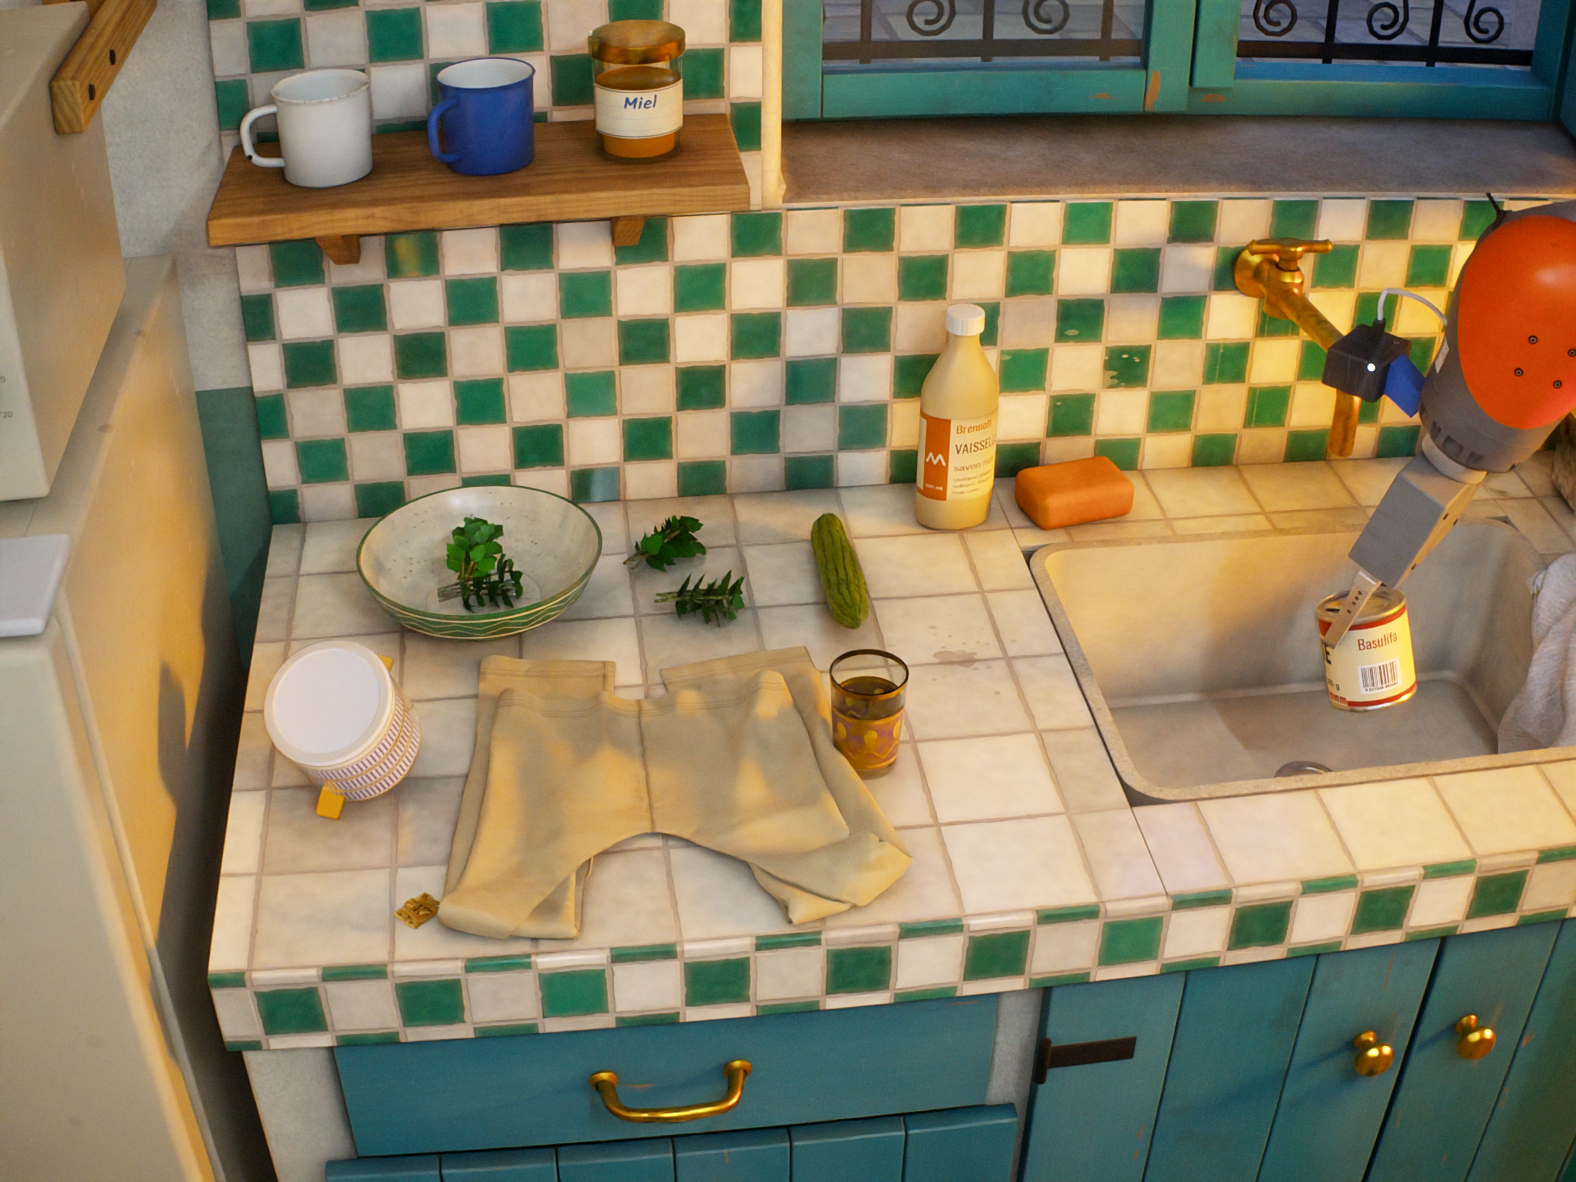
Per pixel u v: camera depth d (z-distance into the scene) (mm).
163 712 1415
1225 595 1786
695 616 1644
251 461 1732
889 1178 1512
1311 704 1831
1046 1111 1491
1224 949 1391
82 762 1154
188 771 1494
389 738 1381
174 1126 1329
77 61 1236
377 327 1662
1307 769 1747
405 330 1668
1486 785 1461
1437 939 1448
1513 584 1767
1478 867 1385
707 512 1784
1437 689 1852
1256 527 1776
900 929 1330
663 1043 1385
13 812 1148
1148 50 1804
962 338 1667
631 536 1748
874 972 1350
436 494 1691
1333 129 1866
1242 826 1422
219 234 1414
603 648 1603
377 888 1354
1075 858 1392
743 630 1627
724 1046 1395
